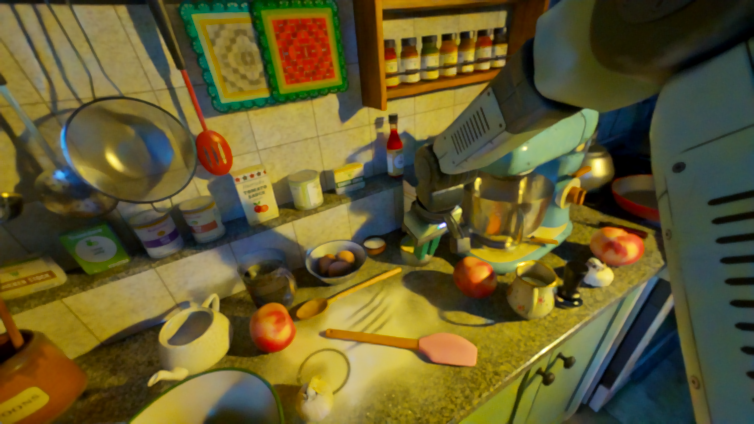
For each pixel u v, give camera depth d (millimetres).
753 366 94
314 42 609
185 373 525
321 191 817
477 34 796
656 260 710
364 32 647
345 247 791
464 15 799
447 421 457
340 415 478
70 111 514
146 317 657
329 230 799
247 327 647
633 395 1300
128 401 532
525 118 253
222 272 700
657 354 1208
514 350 546
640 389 1318
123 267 602
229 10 530
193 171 560
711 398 101
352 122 774
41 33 466
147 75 540
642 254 731
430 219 501
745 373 95
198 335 627
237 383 465
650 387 1323
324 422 471
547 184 692
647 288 874
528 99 241
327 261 733
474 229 705
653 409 1252
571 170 724
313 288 732
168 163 613
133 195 548
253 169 660
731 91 110
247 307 698
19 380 466
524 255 709
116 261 603
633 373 1152
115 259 601
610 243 674
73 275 595
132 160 582
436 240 580
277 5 555
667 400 1277
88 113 490
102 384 566
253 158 692
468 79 778
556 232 774
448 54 753
